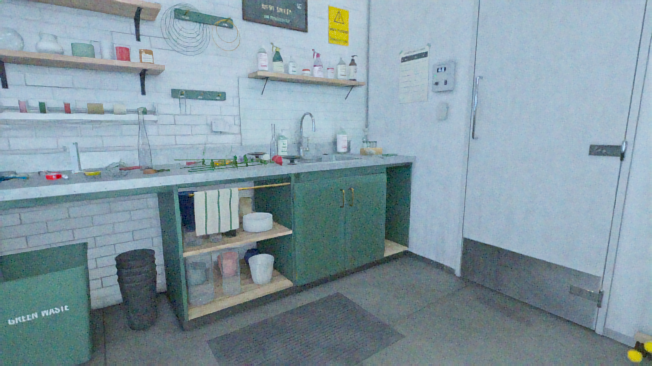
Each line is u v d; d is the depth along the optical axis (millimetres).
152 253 1902
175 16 2051
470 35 2207
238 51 2328
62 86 1796
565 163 1826
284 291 2179
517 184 2049
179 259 1697
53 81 1771
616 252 1692
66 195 1383
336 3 2749
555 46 1807
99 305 2047
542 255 1973
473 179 2288
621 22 1576
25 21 1676
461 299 2144
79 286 1504
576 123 1765
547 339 1737
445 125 2437
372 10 2923
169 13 2013
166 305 2086
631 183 1615
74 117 1742
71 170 1826
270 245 2383
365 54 3008
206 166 1991
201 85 2217
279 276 2241
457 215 2433
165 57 2067
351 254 2382
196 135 2244
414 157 2626
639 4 1519
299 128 2695
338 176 2234
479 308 2037
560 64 1797
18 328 1403
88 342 1572
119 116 1858
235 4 2270
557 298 1929
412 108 2671
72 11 1777
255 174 1841
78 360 1560
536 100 1912
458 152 2372
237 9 2283
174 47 2088
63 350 1516
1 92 1661
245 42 2348
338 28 2790
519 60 1965
